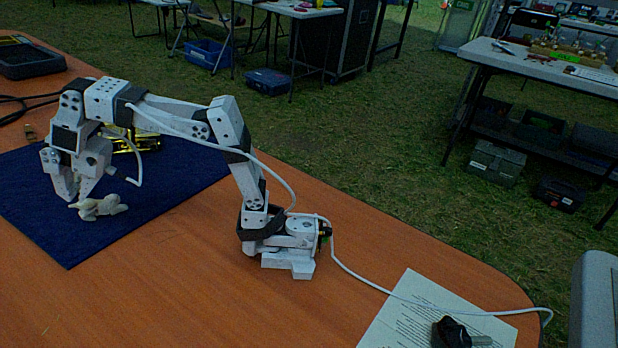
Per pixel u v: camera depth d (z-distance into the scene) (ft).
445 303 1.707
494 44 7.011
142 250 1.747
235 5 20.104
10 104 2.776
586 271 2.018
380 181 6.958
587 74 6.001
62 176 1.451
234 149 1.289
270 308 1.568
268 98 9.675
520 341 1.586
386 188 6.783
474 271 1.907
